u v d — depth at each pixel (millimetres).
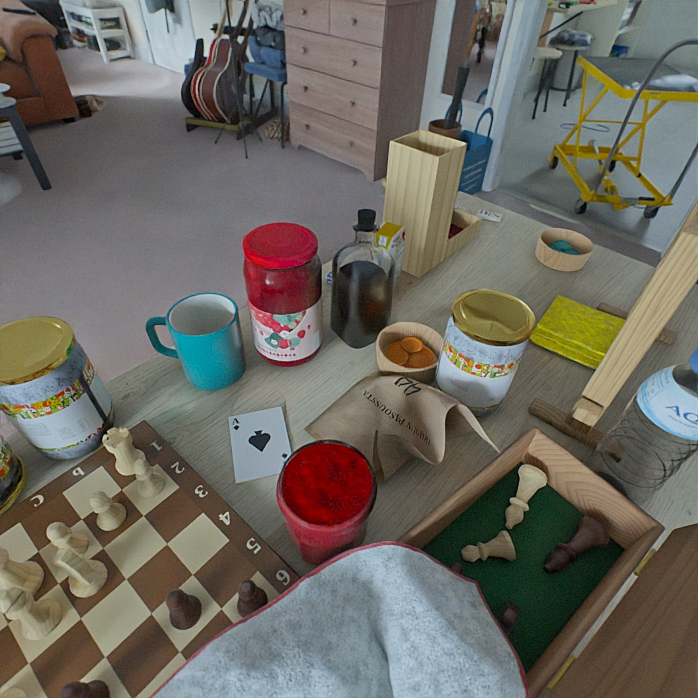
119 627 359
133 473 455
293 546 421
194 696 278
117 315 1780
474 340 443
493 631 331
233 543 409
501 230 864
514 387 574
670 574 318
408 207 681
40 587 378
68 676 335
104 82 4122
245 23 3436
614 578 352
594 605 337
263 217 2386
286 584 386
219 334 495
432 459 456
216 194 2564
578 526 426
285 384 566
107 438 430
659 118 3826
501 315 460
